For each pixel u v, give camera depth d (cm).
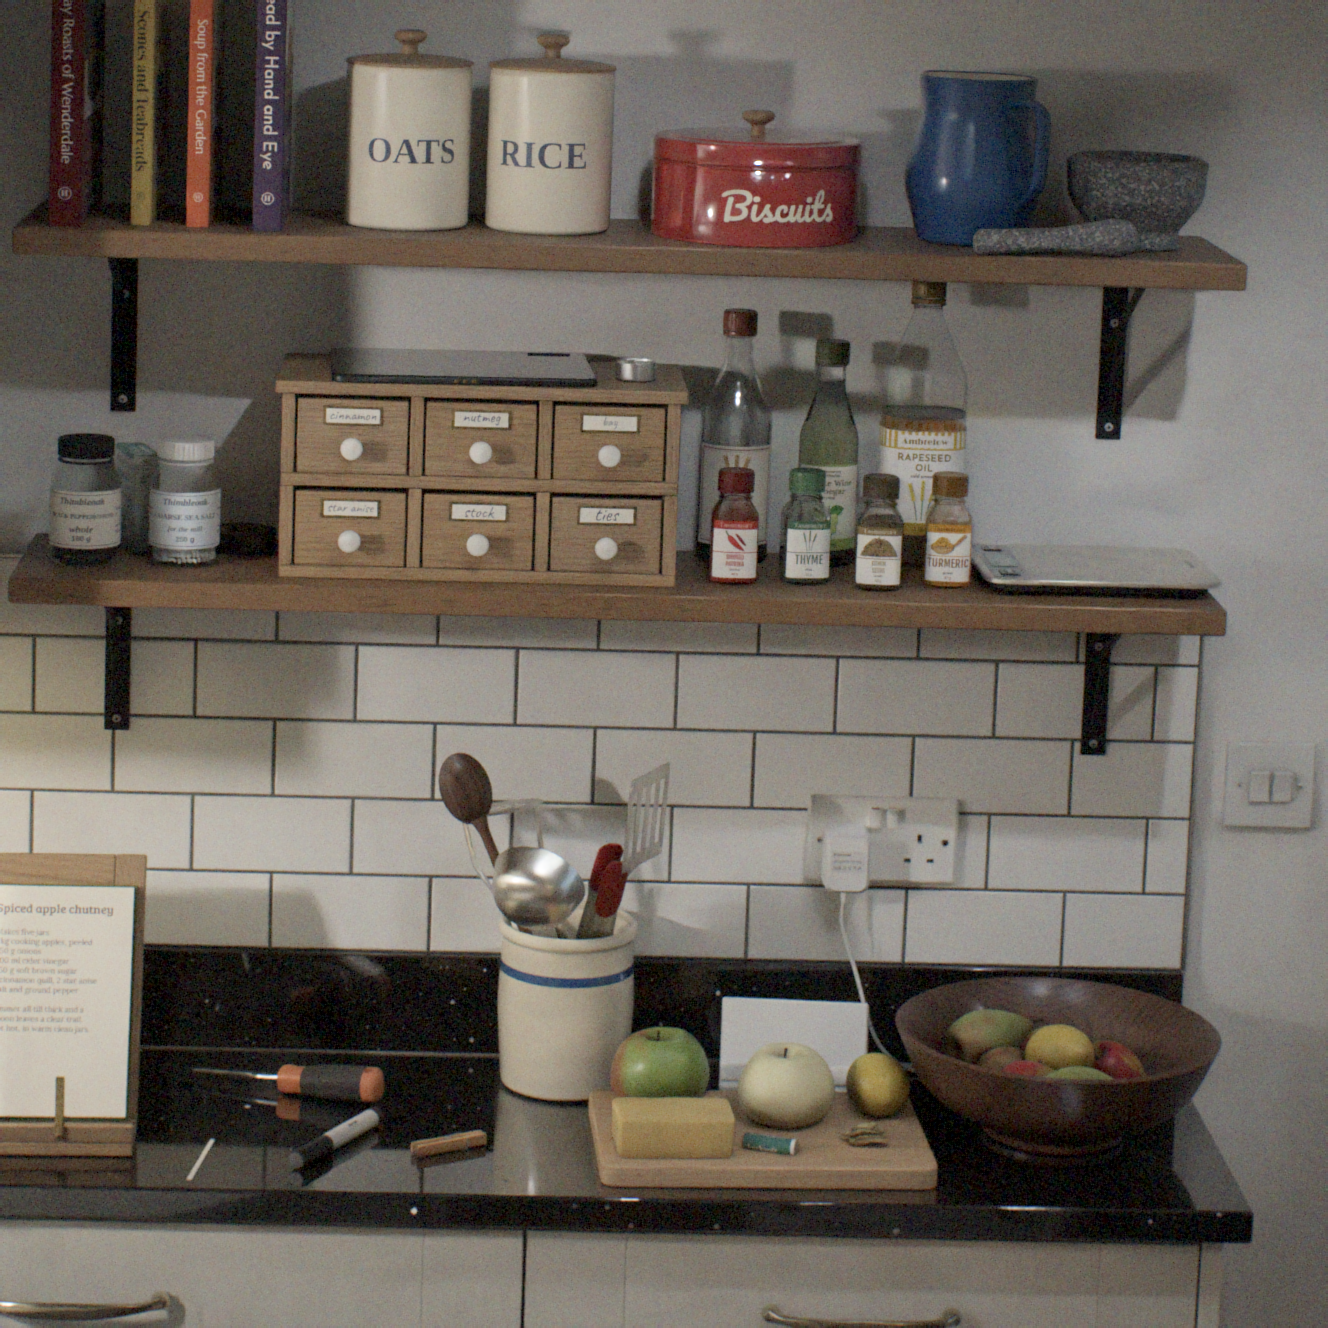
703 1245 331.8
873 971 364.3
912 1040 342.3
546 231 338.4
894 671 361.2
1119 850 364.3
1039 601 340.7
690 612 338.3
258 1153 336.3
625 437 339.3
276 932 363.2
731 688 361.0
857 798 362.0
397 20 352.0
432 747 361.1
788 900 364.1
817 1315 333.0
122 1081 339.9
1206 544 361.2
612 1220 328.6
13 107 352.2
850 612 338.7
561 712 360.9
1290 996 367.9
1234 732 363.9
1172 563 351.1
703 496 352.1
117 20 351.3
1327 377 359.2
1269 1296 372.2
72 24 331.1
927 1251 332.4
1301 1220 371.2
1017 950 365.5
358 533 340.0
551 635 359.8
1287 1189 370.7
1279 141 355.8
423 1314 332.0
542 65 337.2
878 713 361.7
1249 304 357.9
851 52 353.5
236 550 349.2
